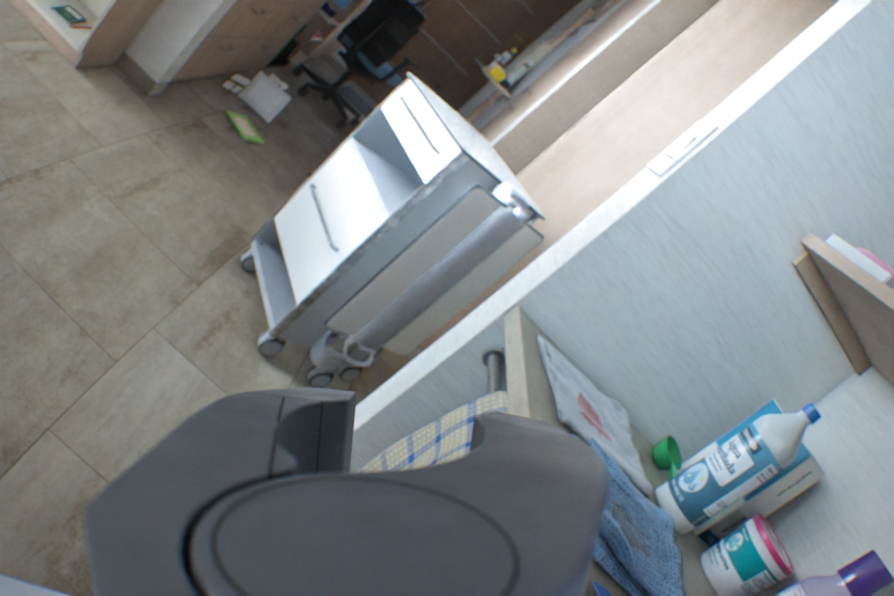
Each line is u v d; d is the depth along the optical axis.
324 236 1.724
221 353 1.641
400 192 1.805
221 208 2.165
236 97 3.013
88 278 1.402
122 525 0.062
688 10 2.131
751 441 0.706
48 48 1.874
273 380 1.745
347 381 2.052
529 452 0.107
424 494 0.085
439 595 0.060
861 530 0.675
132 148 1.939
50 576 0.845
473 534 0.074
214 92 2.831
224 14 2.217
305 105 3.853
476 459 0.100
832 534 0.709
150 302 1.540
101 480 1.069
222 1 2.087
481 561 0.068
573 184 2.327
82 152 1.692
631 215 0.820
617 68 2.262
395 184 1.823
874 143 0.733
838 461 0.791
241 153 2.610
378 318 1.675
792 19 1.963
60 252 1.371
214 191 2.204
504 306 0.911
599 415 0.801
